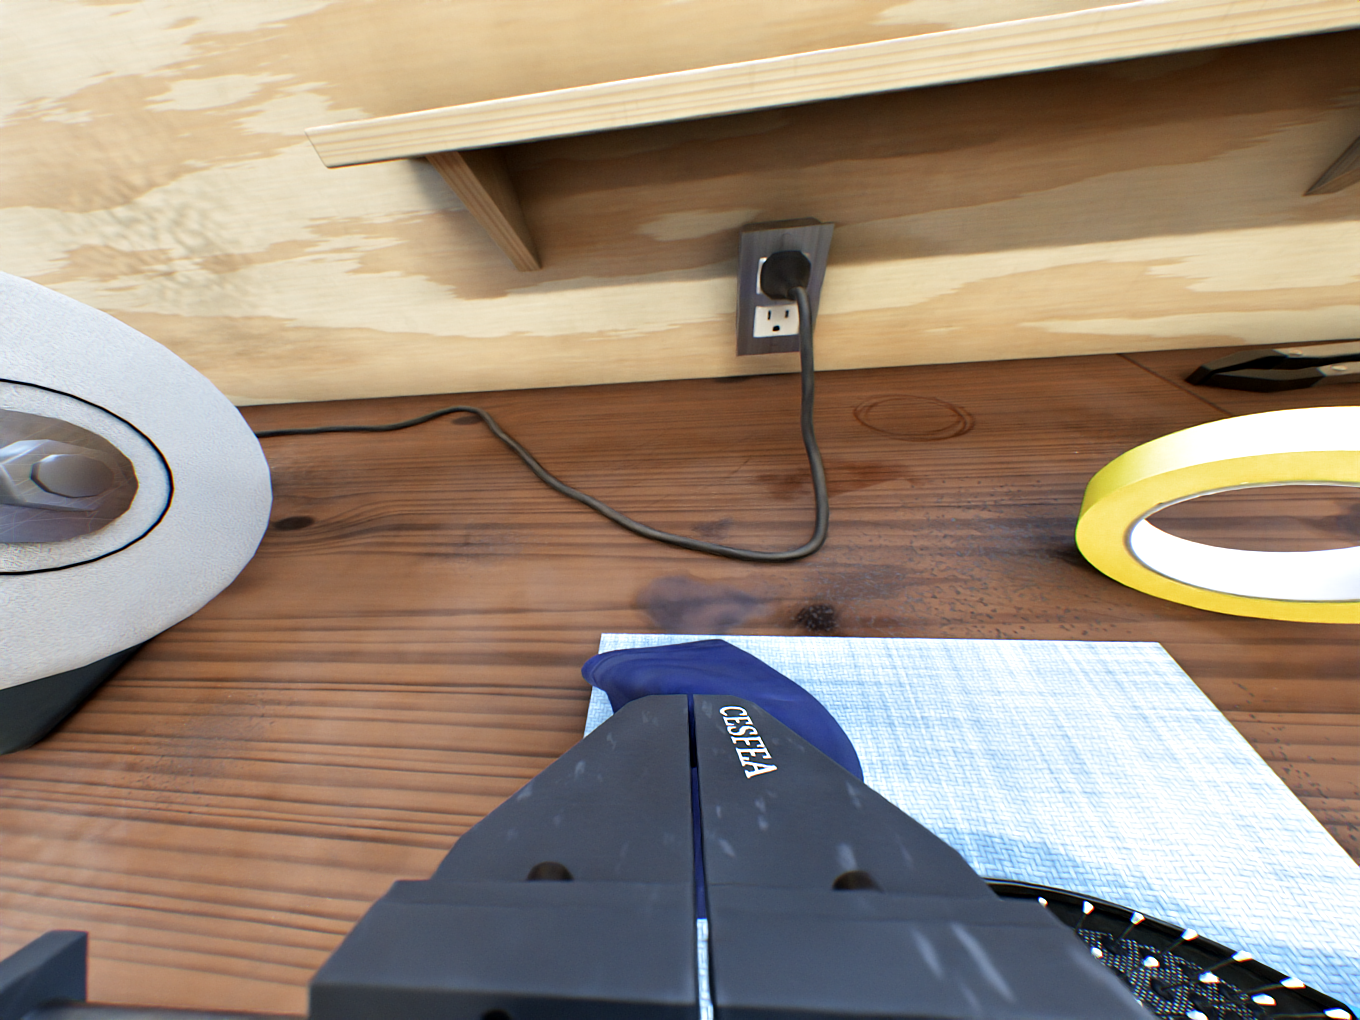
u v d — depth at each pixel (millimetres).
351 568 286
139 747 208
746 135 284
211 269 379
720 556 260
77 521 134
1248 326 367
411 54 263
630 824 68
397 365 452
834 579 239
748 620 225
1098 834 147
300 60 268
